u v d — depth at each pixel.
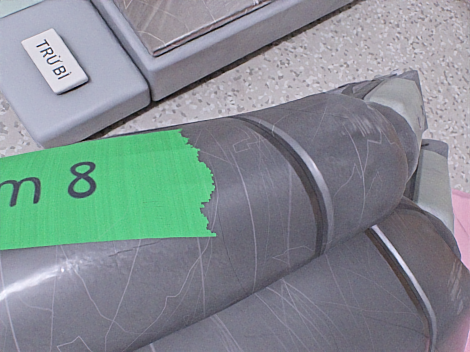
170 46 0.143
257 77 0.201
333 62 0.213
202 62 0.167
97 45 0.155
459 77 0.230
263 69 0.202
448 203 0.055
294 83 0.205
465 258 0.181
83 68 0.152
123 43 0.157
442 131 0.219
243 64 0.200
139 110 0.183
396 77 0.067
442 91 0.225
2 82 0.144
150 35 0.141
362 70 0.216
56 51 0.145
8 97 0.144
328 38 0.216
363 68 0.216
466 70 0.233
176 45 0.145
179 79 0.170
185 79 0.174
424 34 0.232
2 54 0.146
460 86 0.229
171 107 0.187
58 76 0.143
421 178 0.062
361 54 0.218
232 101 0.195
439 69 0.228
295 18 0.185
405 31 0.229
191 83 0.192
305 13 0.187
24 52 0.148
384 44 0.223
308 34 0.213
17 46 0.148
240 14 0.154
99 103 0.150
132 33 0.145
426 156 0.075
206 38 0.152
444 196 0.057
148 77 0.154
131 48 0.149
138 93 0.157
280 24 0.181
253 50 0.194
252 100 0.197
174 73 0.159
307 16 0.194
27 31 0.150
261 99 0.198
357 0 0.226
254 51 0.204
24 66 0.147
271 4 0.162
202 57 0.161
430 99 0.222
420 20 0.233
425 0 0.238
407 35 0.229
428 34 0.232
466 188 0.214
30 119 0.143
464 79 0.231
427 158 0.074
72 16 0.155
